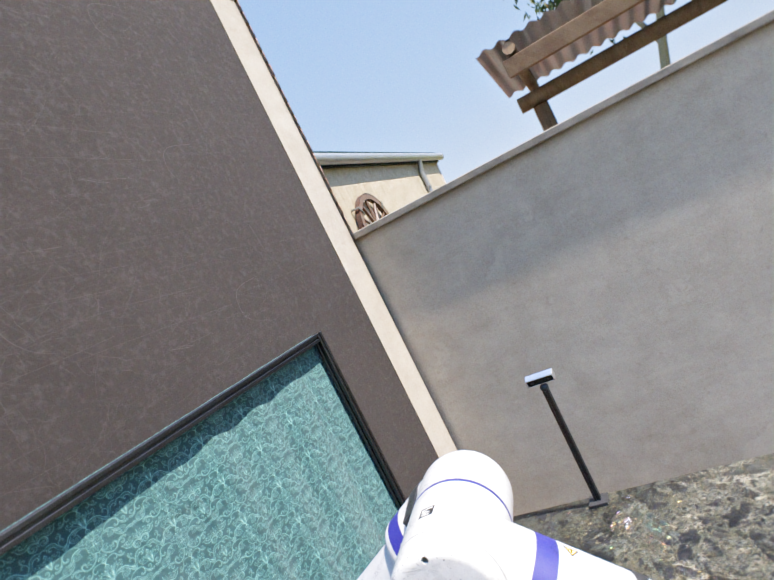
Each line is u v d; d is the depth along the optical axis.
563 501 2.788
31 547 1.023
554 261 2.535
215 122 2.170
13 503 1.070
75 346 1.306
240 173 2.179
